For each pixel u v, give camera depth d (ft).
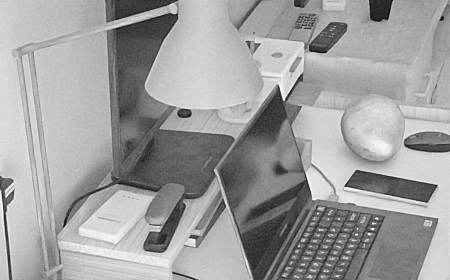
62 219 6.583
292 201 6.599
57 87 6.259
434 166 7.289
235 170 5.967
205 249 6.516
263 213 6.217
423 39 8.973
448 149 7.436
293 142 6.721
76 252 6.044
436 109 7.786
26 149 6.005
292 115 7.760
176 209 6.172
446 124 7.788
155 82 4.613
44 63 6.062
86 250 5.978
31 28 5.861
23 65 5.834
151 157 6.681
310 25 9.086
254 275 6.020
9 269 5.831
